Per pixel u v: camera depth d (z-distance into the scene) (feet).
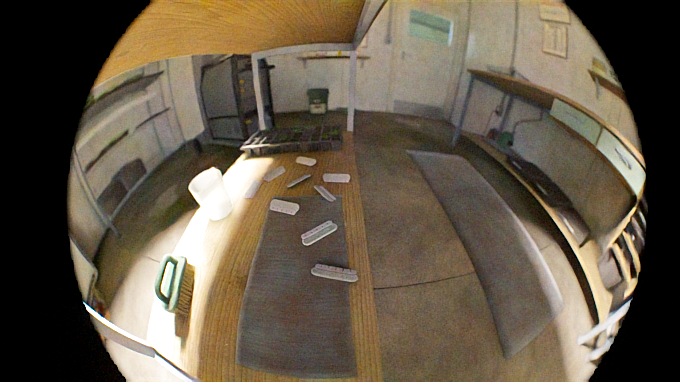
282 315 0.908
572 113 1.030
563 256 1.831
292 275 1.137
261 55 2.136
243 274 1.085
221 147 4.465
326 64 6.294
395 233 2.327
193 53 0.853
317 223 1.525
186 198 2.555
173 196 2.565
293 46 2.144
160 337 0.434
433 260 2.013
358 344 0.824
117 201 1.309
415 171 3.643
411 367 1.085
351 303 1.029
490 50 3.944
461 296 1.624
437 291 1.696
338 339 0.834
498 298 1.519
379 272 1.882
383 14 4.549
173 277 0.747
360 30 1.104
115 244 1.107
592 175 1.417
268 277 1.094
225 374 0.499
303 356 0.727
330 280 1.135
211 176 3.175
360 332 0.884
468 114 6.796
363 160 3.845
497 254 2.032
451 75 6.595
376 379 0.652
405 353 1.200
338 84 7.061
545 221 2.656
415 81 7.017
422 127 6.623
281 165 2.286
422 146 4.855
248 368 0.590
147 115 2.536
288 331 0.835
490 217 2.645
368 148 4.377
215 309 0.825
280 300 0.983
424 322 1.434
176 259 0.841
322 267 1.180
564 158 2.384
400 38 5.440
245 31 0.927
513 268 1.820
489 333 1.220
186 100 3.649
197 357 0.499
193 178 3.109
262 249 1.265
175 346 0.465
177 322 0.619
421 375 1.009
